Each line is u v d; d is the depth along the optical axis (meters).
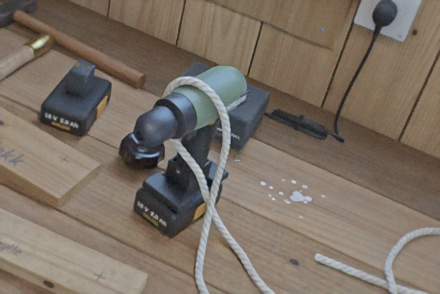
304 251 1.092
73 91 1.184
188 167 1.038
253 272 1.029
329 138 1.310
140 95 1.291
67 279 0.941
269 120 1.313
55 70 1.294
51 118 1.164
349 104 1.356
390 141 1.340
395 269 1.103
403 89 1.299
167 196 1.038
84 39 1.383
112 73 1.308
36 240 0.977
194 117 0.937
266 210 1.140
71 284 0.936
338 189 1.212
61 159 1.101
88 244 1.018
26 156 1.090
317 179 1.220
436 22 1.215
